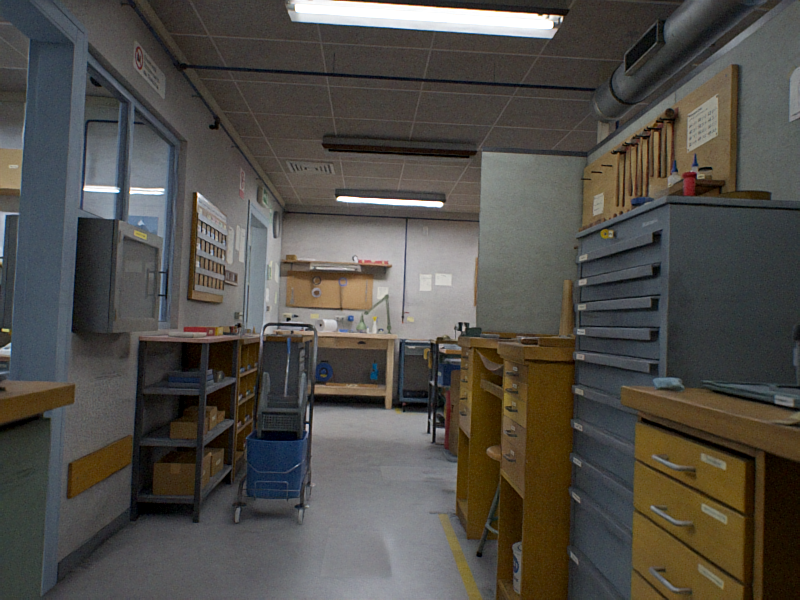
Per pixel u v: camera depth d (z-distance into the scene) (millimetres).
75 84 2402
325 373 7940
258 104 4453
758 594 930
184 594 2371
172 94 3587
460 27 2974
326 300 8184
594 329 1819
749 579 948
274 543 2947
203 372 3218
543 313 3579
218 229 4644
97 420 2756
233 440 3972
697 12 2356
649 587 1246
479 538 3111
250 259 7011
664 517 1129
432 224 8306
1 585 1043
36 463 1139
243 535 3038
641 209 1559
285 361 4967
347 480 4170
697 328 1429
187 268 4026
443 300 8279
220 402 4034
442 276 8288
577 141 5024
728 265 1437
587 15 3013
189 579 2508
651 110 2803
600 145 3415
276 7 3055
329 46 3465
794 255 1445
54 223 2358
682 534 1128
